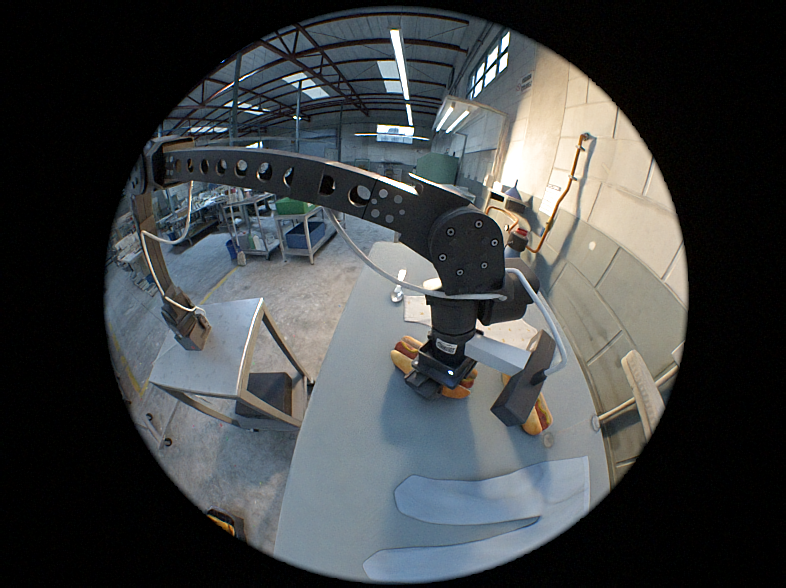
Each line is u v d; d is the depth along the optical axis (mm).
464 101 775
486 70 962
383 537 88
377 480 160
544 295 709
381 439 209
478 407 254
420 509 124
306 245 1968
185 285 1470
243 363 340
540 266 753
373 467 175
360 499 134
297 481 136
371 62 2501
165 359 237
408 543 80
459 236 116
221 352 336
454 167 2322
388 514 119
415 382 222
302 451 174
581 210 443
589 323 415
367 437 209
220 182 88
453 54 1767
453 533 89
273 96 3484
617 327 284
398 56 832
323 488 137
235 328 404
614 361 268
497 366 169
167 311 200
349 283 1851
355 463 176
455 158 2218
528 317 438
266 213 3772
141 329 733
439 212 120
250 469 489
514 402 115
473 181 1813
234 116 1359
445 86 3554
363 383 276
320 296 1659
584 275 460
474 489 138
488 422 231
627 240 243
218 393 256
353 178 104
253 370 993
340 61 2281
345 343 331
